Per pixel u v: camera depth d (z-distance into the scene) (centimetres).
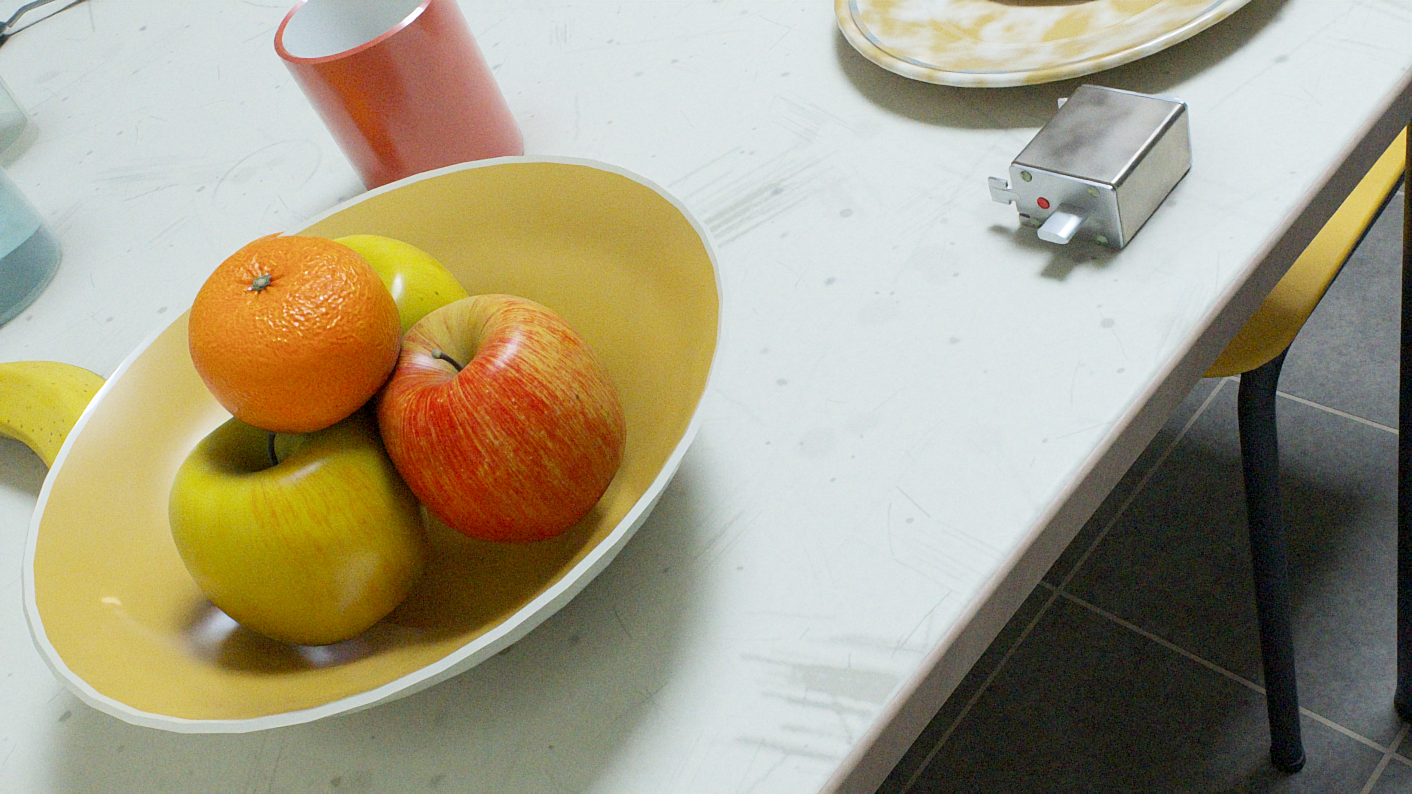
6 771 51.4
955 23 63.8
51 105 90.1
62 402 59.8
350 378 42.7
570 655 46.6
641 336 50.1
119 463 51.0
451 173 55.2
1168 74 57.3
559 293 53.6
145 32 93.5
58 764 50.8
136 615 46.6
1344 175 51.8
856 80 64.2
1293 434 134.6
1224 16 55.7
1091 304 50.0
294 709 39.3
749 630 45.0
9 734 52.6
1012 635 129.2
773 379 52.6
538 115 71.1
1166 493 134.5
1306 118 53.0
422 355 45.0
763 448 50.3
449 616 48.8
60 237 77.9
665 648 45.6
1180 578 127.8
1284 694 106.4
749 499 48.8
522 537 45.1
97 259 75.0
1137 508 134.4
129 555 48.8
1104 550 132.3
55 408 59.9
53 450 59.1
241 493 42.6
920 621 43.2
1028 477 45.6
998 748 122.1
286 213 72.3
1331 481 129.8
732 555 47.3
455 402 42.2
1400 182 92.3
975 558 44.1
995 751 122.0
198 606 47.9
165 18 94.1
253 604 43.8
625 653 46.0
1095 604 128.7
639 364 49.8
